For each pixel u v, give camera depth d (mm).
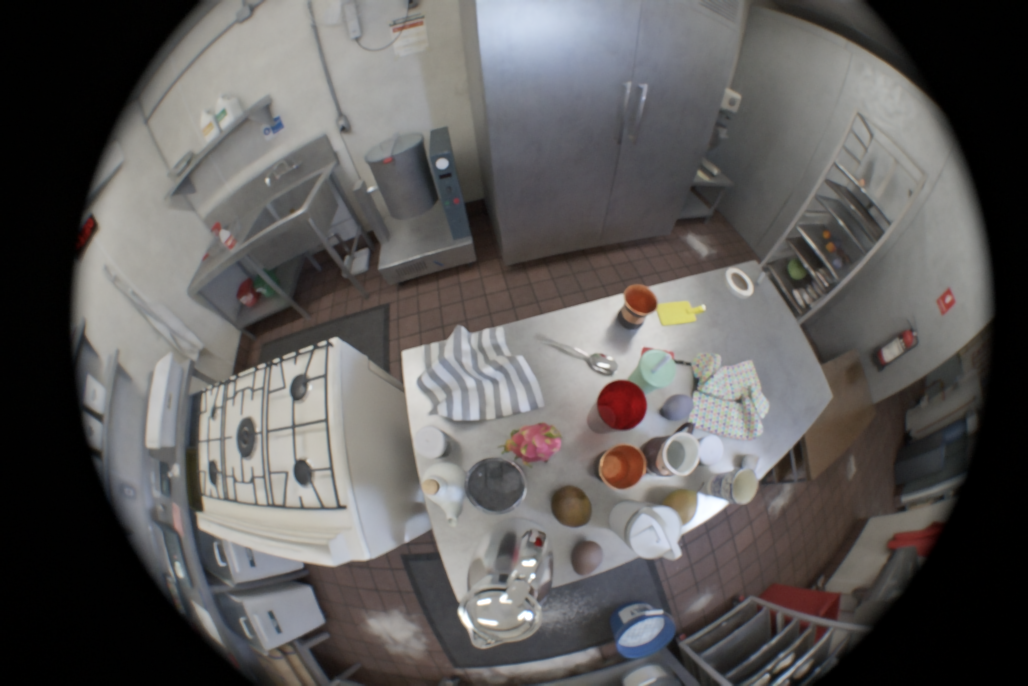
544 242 1660
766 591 568
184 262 772
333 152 1274
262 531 264
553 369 577
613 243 2039
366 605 692
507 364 512
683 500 361
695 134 1136
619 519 350
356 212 1792
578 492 394
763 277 721
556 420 519
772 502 954
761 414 467
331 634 448
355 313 1724
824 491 857
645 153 1226
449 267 1761
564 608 790
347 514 393
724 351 585
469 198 2096
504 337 603
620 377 563
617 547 374
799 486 954
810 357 553
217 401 479
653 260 1949
